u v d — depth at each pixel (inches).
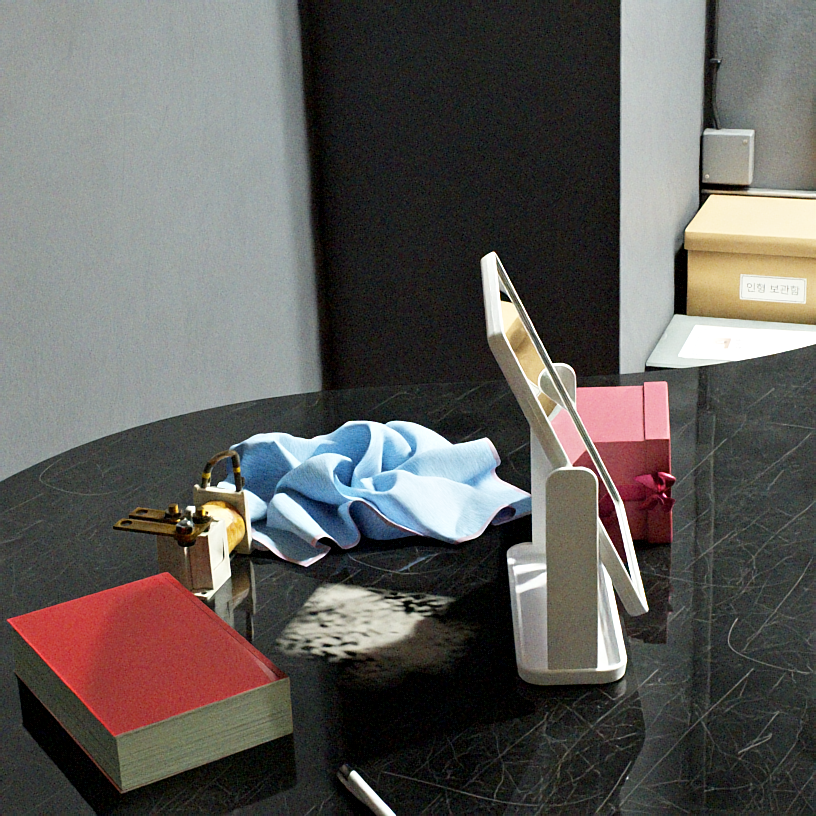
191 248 87.41
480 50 96.60
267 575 60.34
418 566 60.52
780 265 111.00
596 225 98.12
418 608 57.84
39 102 73.06
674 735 50.51
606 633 55.54
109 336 80.31
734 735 50.40
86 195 77.31
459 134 98.69
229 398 93.11
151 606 54.86
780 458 67.42
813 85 115.68
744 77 116.85
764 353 107.43
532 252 99.85
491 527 63.01
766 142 117.93
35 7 72.18
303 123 99.36
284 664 54.92
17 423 73.54
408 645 55.64
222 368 91.98
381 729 51.37
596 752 49.88
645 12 98.92
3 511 65.78
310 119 100.26
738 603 57.33
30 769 50.20
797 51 115.22
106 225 79.20
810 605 57.04
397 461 66.50
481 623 56.78
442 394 74.59
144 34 81.04
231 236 91.67
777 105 116.84
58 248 75.46
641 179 101.68
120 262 80.70
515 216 99.39
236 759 50.25
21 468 74.14
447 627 56.63
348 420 72.42
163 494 66.60
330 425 72.01
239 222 92.45
